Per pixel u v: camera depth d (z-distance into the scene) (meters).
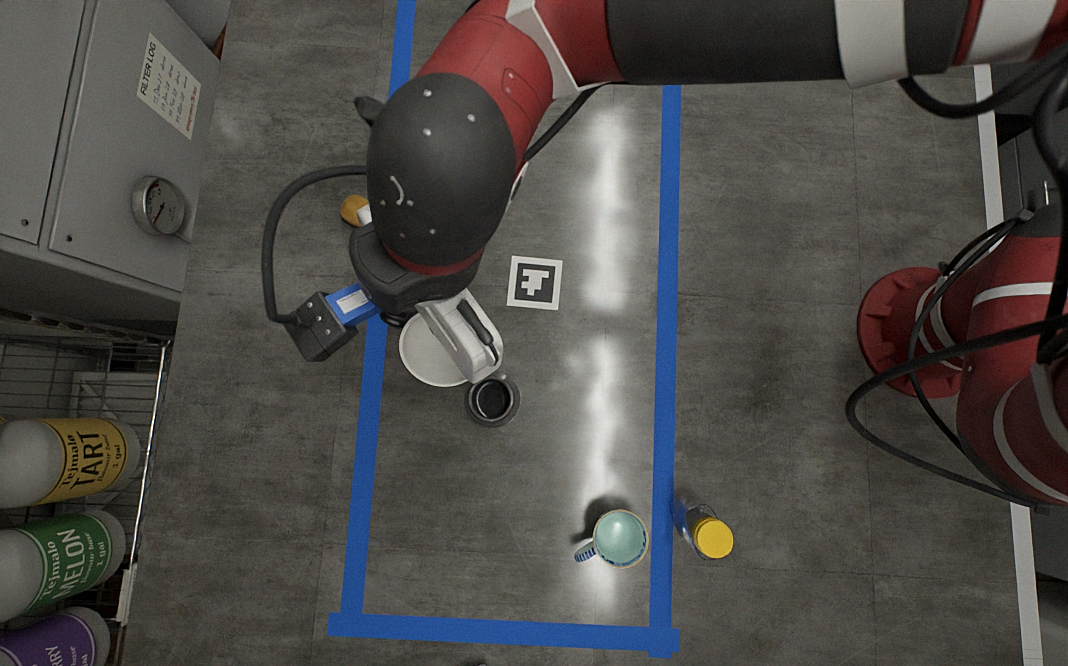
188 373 0.826
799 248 0.861
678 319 0.842
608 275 0.853
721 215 0.870
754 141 0.891
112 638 1.333
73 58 0.819
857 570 0.783
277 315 0.383
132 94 0.937
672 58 0.322
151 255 0.997
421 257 0.359
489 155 0.307
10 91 0.726
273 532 0.789
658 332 0.838
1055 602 1.416
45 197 0.782
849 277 0.854
